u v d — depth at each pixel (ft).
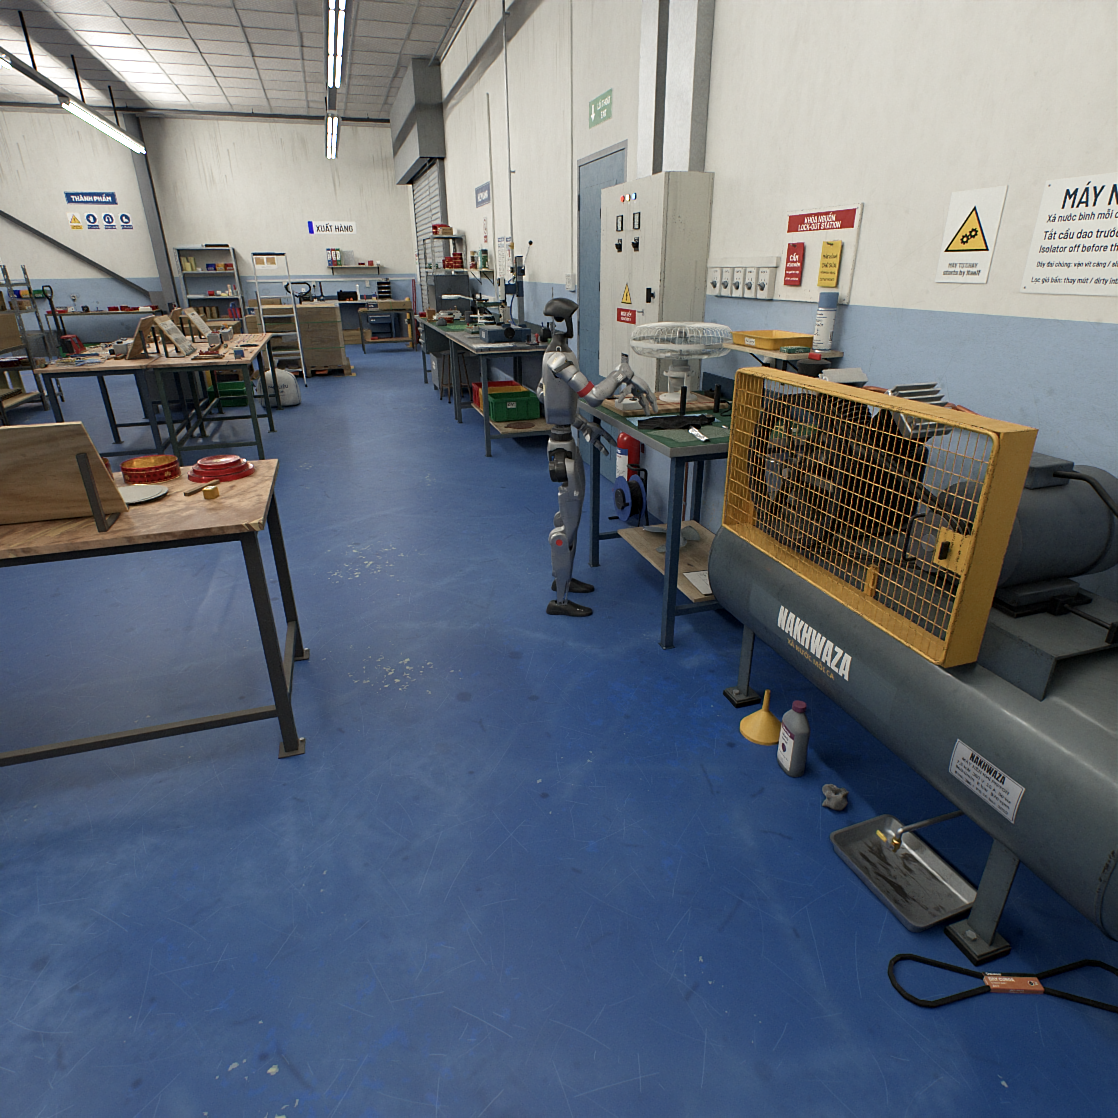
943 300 6.622
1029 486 4.674
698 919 5.304
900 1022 4.570
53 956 5.077
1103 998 4.703
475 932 5.221
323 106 37.046
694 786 6.651
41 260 40.075
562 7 14.989
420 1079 4.282
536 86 17.337
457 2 22.610
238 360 16.805
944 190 6.456
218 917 5.367
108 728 7.593
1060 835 4.115
